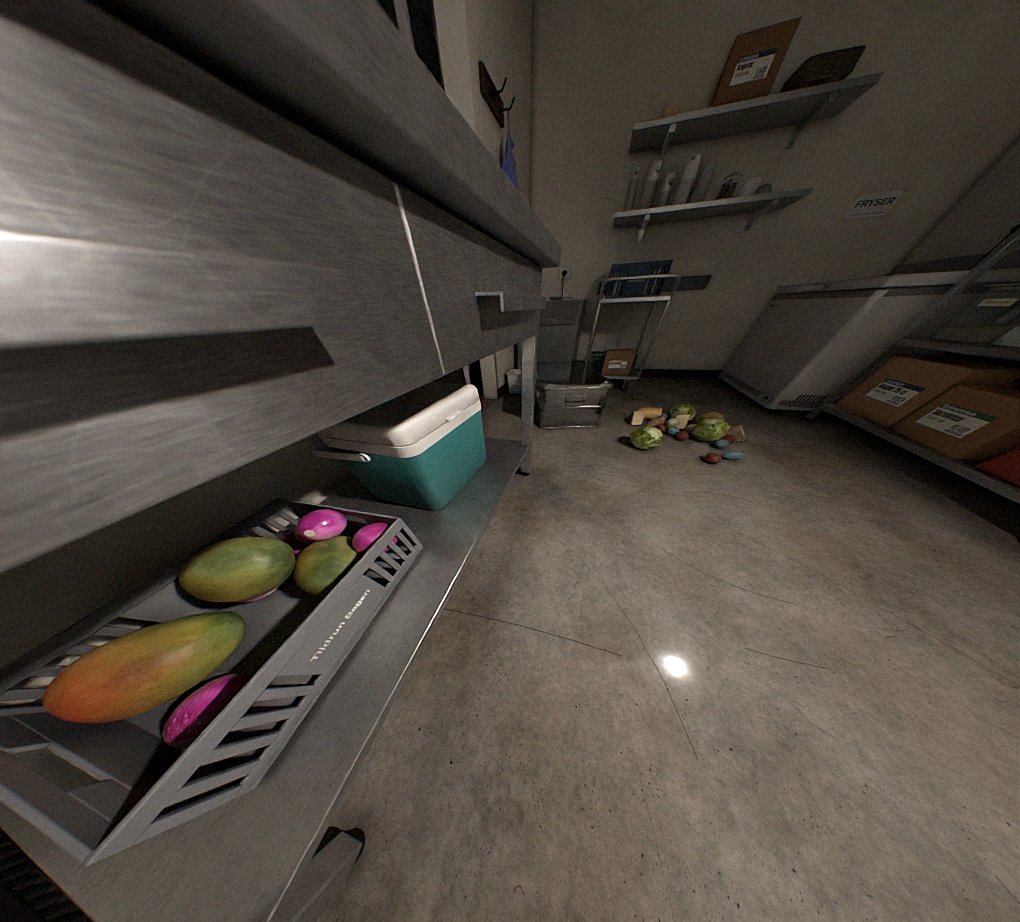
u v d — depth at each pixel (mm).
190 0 68
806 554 736
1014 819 357
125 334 61
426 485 574
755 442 1318
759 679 498
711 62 1274
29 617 357
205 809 233
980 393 899
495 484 760
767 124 1337
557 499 985
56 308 53
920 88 1199
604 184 1665
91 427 77
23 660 279
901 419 1111
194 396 96
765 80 1165
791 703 467
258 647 391
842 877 326
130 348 80
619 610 620
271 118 99
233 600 360
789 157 1423
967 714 447
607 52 1321
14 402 66
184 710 283
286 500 501
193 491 488
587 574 706
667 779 398
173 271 66
